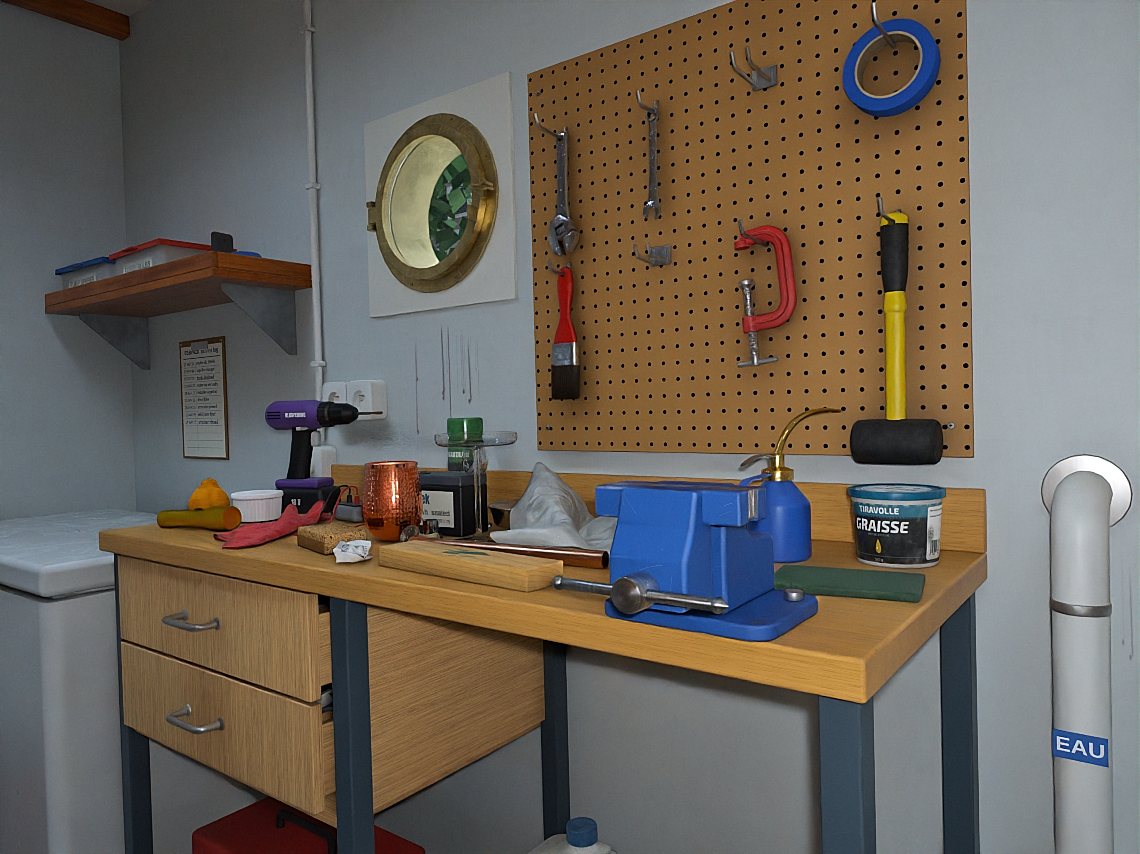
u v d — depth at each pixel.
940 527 0.934
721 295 1.185
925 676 1.050
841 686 0.614
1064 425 0.947
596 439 1.331
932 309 1.010
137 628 1.340
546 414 1.393
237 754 1.162
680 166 1.220
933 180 1.005
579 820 1.213
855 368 1.070
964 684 0.967
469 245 1.490
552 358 1.347
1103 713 0.843
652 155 1.227
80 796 1.435
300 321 1.858
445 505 1.235
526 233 1.438
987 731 1.008
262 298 1.796
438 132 1.520
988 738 1.007
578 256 1.341
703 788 1.255
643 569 0.656
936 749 1.045
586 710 1.389
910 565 0.916
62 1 2.170
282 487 1.564
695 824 1.266
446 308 1.567
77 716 1.433
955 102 0.987
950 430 1.002
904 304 1.003
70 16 2.188
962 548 1.004
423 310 1.596
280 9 1.868
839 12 1.069
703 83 1.192
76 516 2.095
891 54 1.030
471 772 1.564
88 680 1.448
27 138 2.166
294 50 1.840
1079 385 0.937
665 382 1.247
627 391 1.291
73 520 2.014
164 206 2.225
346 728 1.020
